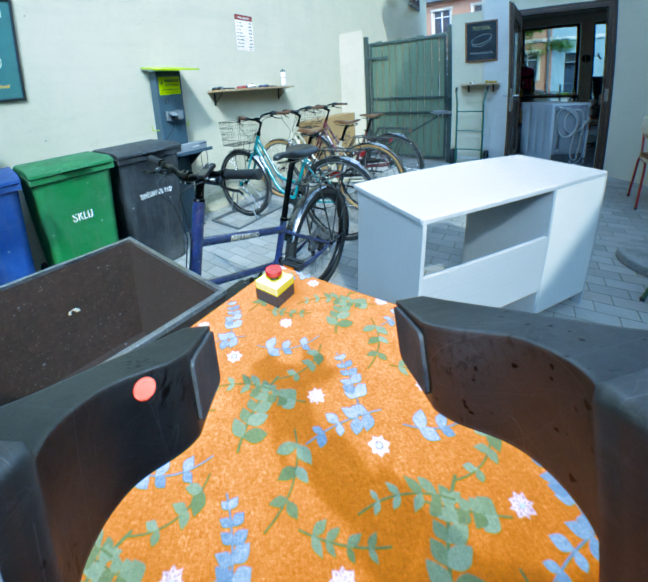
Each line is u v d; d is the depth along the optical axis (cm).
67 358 102.6
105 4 234.2
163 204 226.3
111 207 196.2
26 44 195.5
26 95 199.0
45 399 5.1
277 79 408.8
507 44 371.5
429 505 30.1
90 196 184.4
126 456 5.4
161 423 6.0
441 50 431.2
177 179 233.7
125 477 5.3
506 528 26.4
